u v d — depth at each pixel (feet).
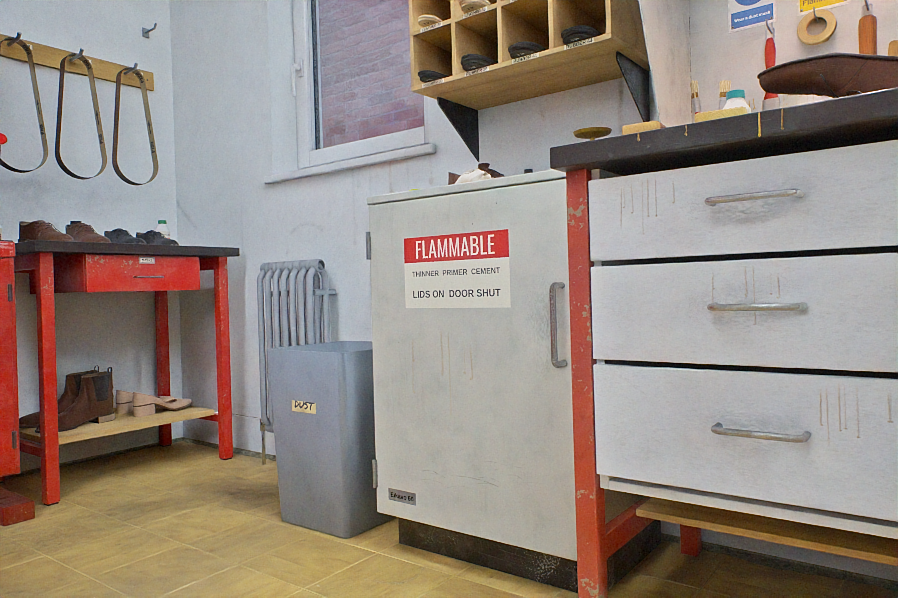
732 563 5.120
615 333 3.713
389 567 5.214
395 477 5.440
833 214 3.066
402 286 5.351
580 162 3.678
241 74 9.088
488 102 6.479
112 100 9.396
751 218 3.276
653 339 3.584
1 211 8.279
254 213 8.985
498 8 5.461
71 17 8.988
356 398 5.860
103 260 7.495
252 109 8.961
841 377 3.063
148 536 6.060
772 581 4.801
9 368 6.419
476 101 6.432
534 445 4.645
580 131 5.403
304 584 4.961
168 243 8.819
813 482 3.139
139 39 9.728
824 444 3.108
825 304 3.093
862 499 3.023
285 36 8.954
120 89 9.183
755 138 3.147
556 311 4.519
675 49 4.963
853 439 3.038
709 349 3.409
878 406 2.978
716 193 3.373
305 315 8.406
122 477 8.079
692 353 3.461
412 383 5.308
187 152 9.915
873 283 2.979
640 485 3.719
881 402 2.971
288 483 6.239
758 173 3.253
